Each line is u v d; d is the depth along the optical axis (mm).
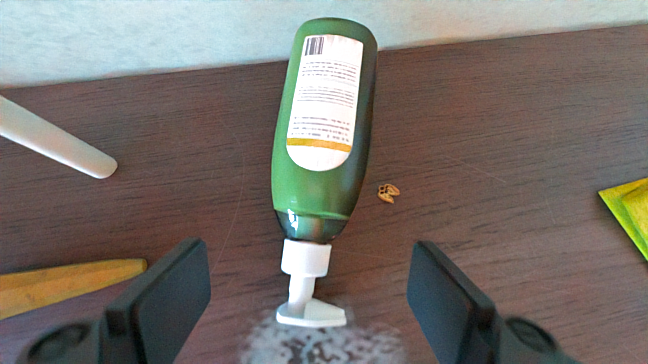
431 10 257
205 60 263
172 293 73
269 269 179
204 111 233
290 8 229
